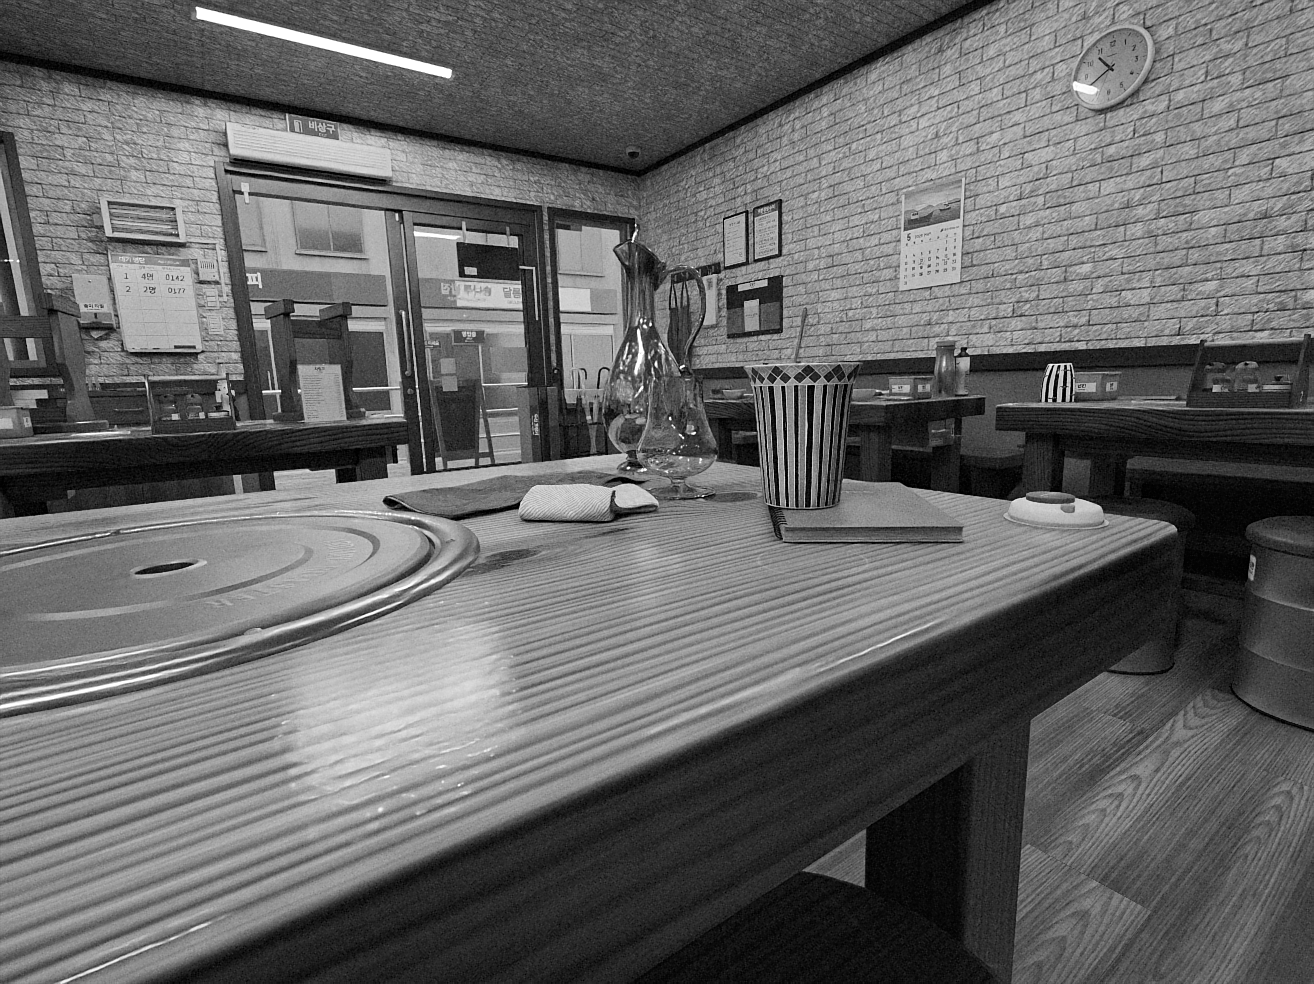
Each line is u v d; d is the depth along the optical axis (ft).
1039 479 6.748
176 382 12.626
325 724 0.724
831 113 12.623
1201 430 5.438
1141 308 8.895
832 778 0.851
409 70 11.830
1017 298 10.213
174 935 0.451
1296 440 4.970
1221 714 5.064
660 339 2.522
